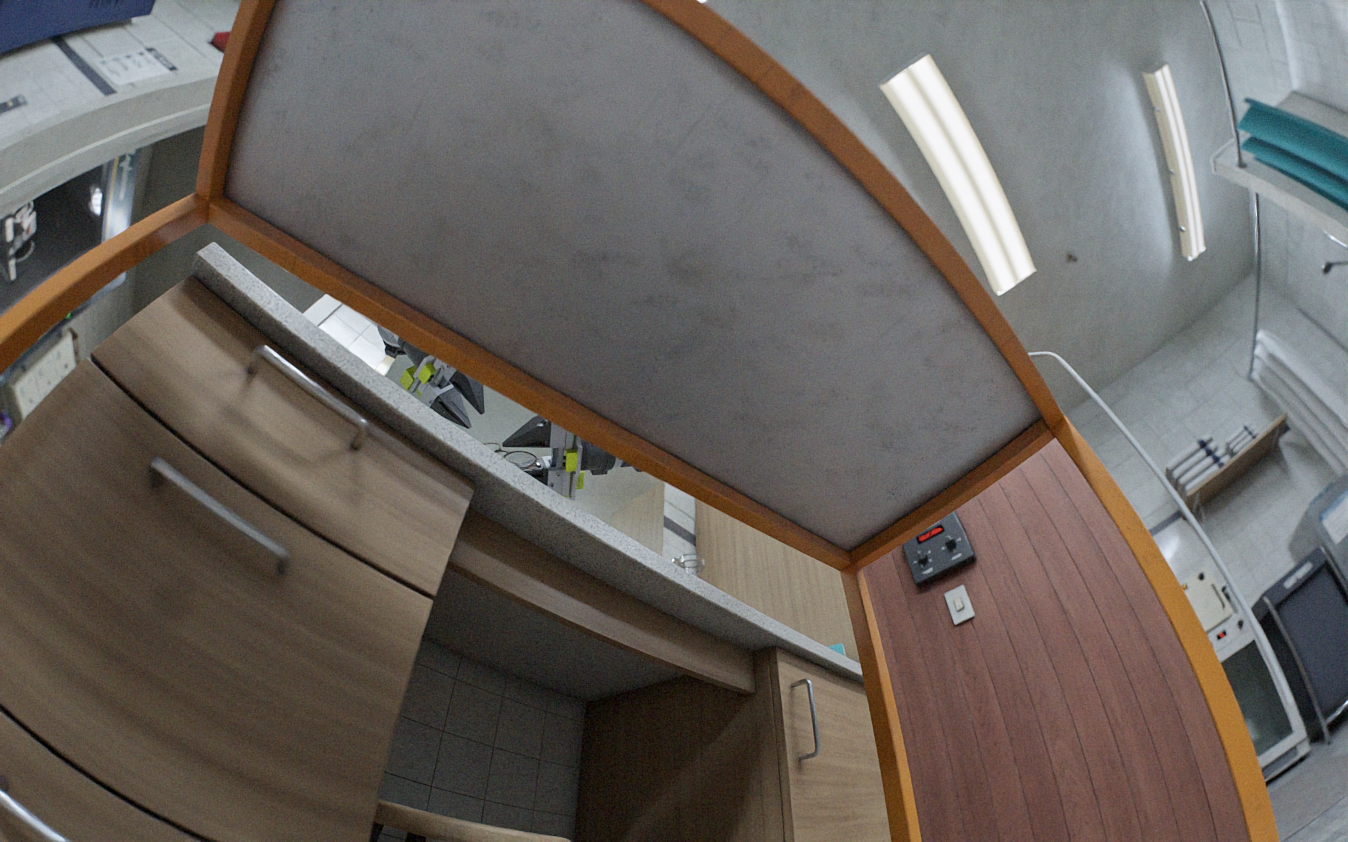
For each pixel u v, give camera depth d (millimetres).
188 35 767
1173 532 1751
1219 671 197
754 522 546
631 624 614
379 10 217
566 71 266
